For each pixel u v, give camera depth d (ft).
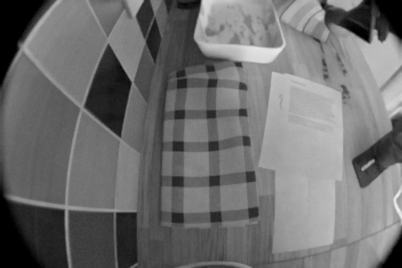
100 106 0.670
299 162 1.052
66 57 0.427
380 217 0.868
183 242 0.935
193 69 1.195
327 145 1.077
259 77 1.267
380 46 2.753
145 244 0.931
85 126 0.574
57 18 0.331
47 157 0.379
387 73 2.754
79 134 0.539
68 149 0.479
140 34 1.000
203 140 1.100
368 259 0.768
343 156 1.050
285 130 1.125
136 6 0.810
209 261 0.892
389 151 0.828
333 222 0.913
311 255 0.860
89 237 0.521
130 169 0.956
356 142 1.076
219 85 1.093
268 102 1.197
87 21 0.486
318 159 1.051
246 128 1.088
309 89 1.222
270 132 1.126
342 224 0.901
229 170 1.020
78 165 0.527
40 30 0.280
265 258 0.880
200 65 1.210
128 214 0.880
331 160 1.042
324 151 1.065
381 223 0.850
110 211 0.714
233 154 1.033
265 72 1.281
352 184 0.982
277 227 0.938
